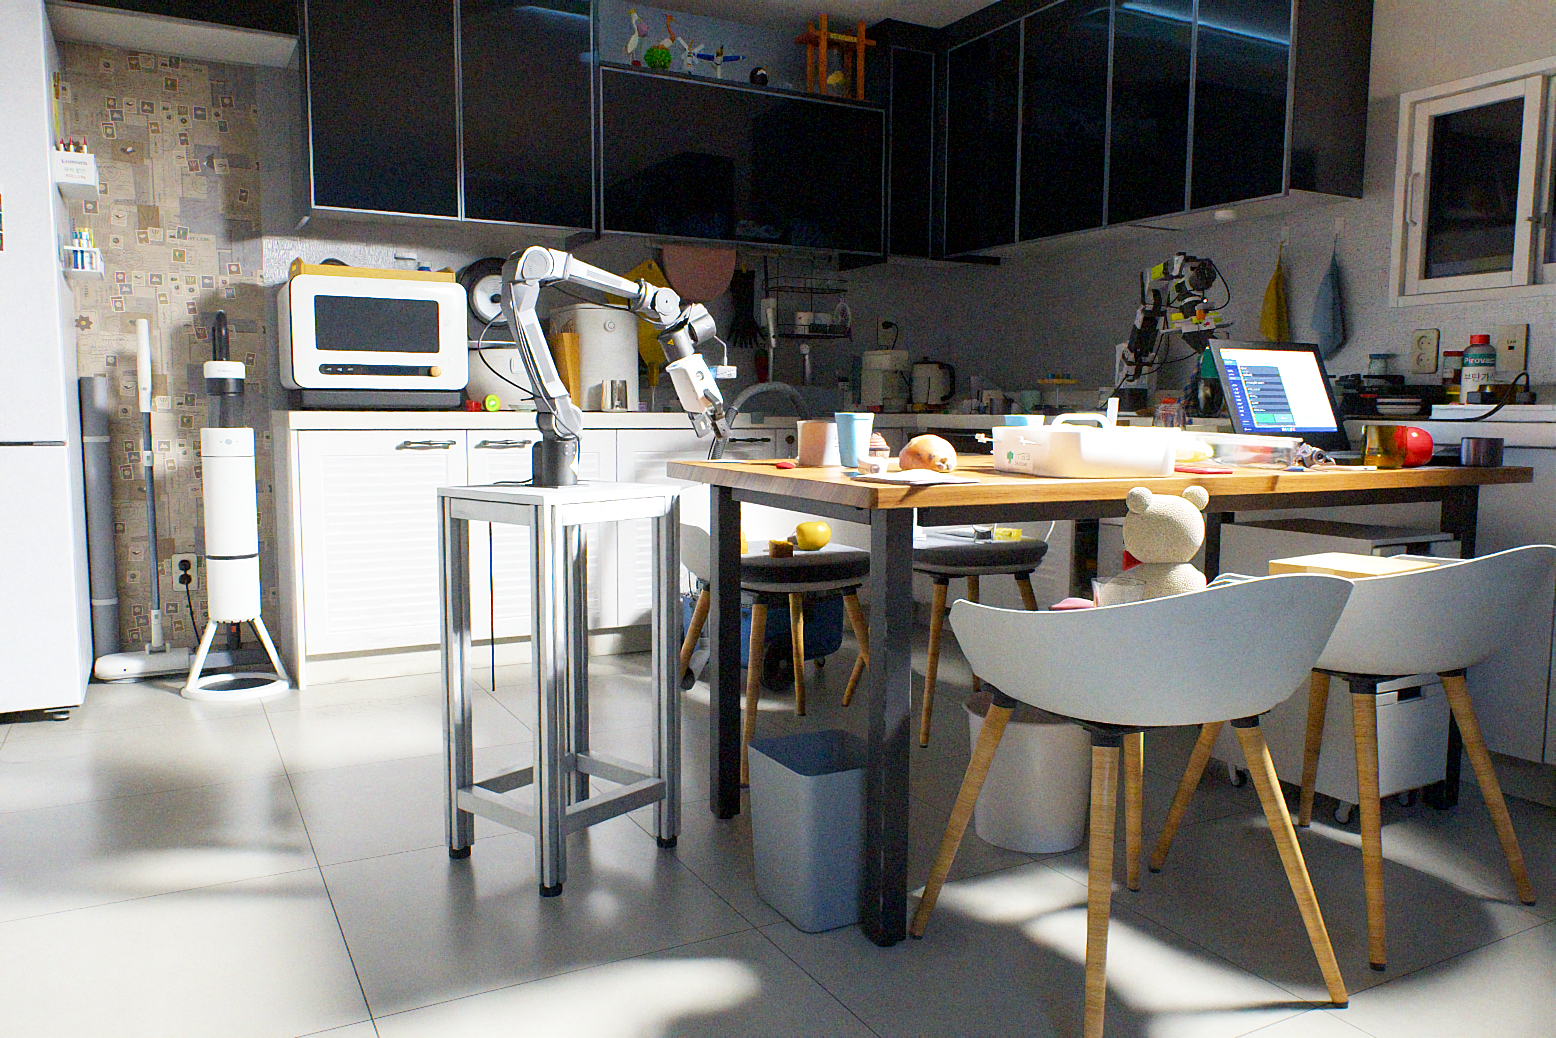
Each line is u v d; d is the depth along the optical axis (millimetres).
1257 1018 1615
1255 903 1991
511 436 3657
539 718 1972
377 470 3474
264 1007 1627
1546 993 1692
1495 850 2240
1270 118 3247
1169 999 1665
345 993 1667
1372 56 3335
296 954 1784
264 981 1700
